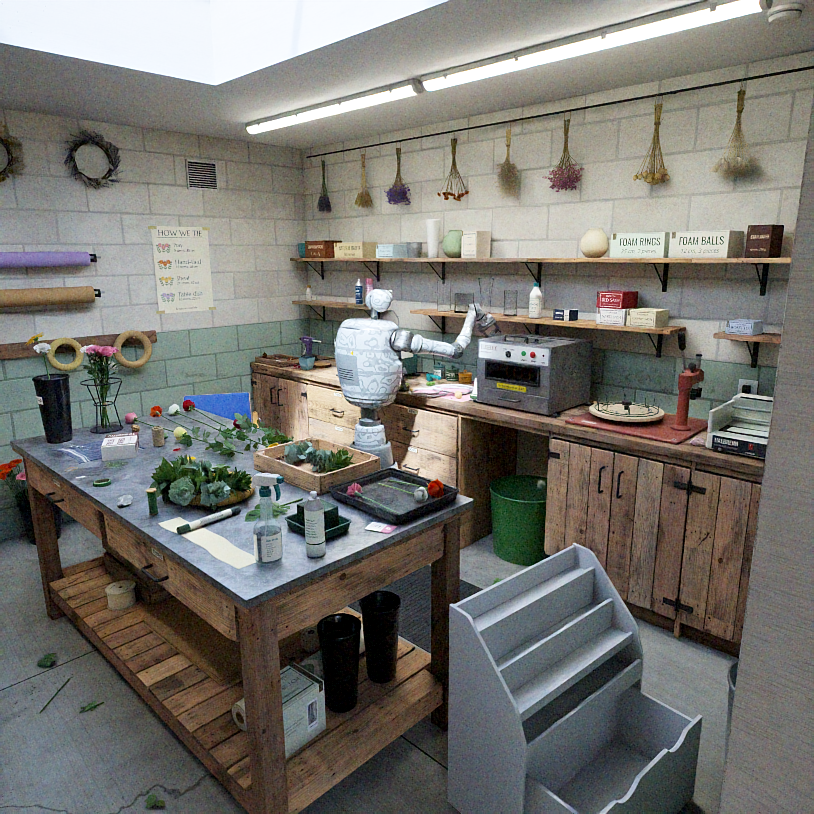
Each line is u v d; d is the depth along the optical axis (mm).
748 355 3041
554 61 2797
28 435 3971
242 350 4973
